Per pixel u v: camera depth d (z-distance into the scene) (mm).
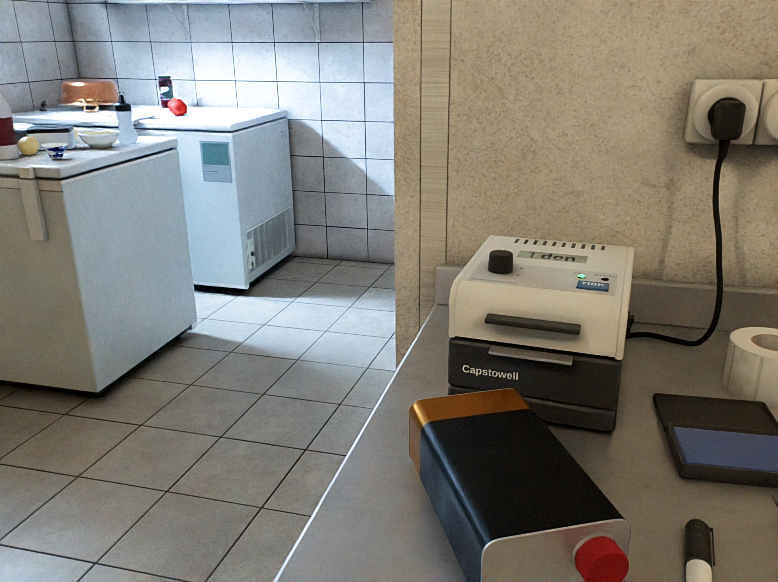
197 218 3460
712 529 548
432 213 1024
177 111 3501
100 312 2463
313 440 2297
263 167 3602
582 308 661
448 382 733
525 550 470
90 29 4028
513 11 904
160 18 3894
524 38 912
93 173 2372
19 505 2004
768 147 880
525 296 678
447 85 957
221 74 3908
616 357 662
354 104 3763
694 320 939
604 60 895
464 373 722
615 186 943
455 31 931
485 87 945
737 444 657
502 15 909
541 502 496
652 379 807
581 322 662
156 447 2267
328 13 3640
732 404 746
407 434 701
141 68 4025
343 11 3616
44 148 2315
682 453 645
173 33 3903
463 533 500
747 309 917
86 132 2572
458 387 732
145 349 2739
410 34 948
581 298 666
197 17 3835
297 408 2489
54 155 2330
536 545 471
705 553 518
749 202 906
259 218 3606
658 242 953
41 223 2280
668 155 913
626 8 870
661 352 874
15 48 3690
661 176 924
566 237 983
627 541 489
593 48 894
